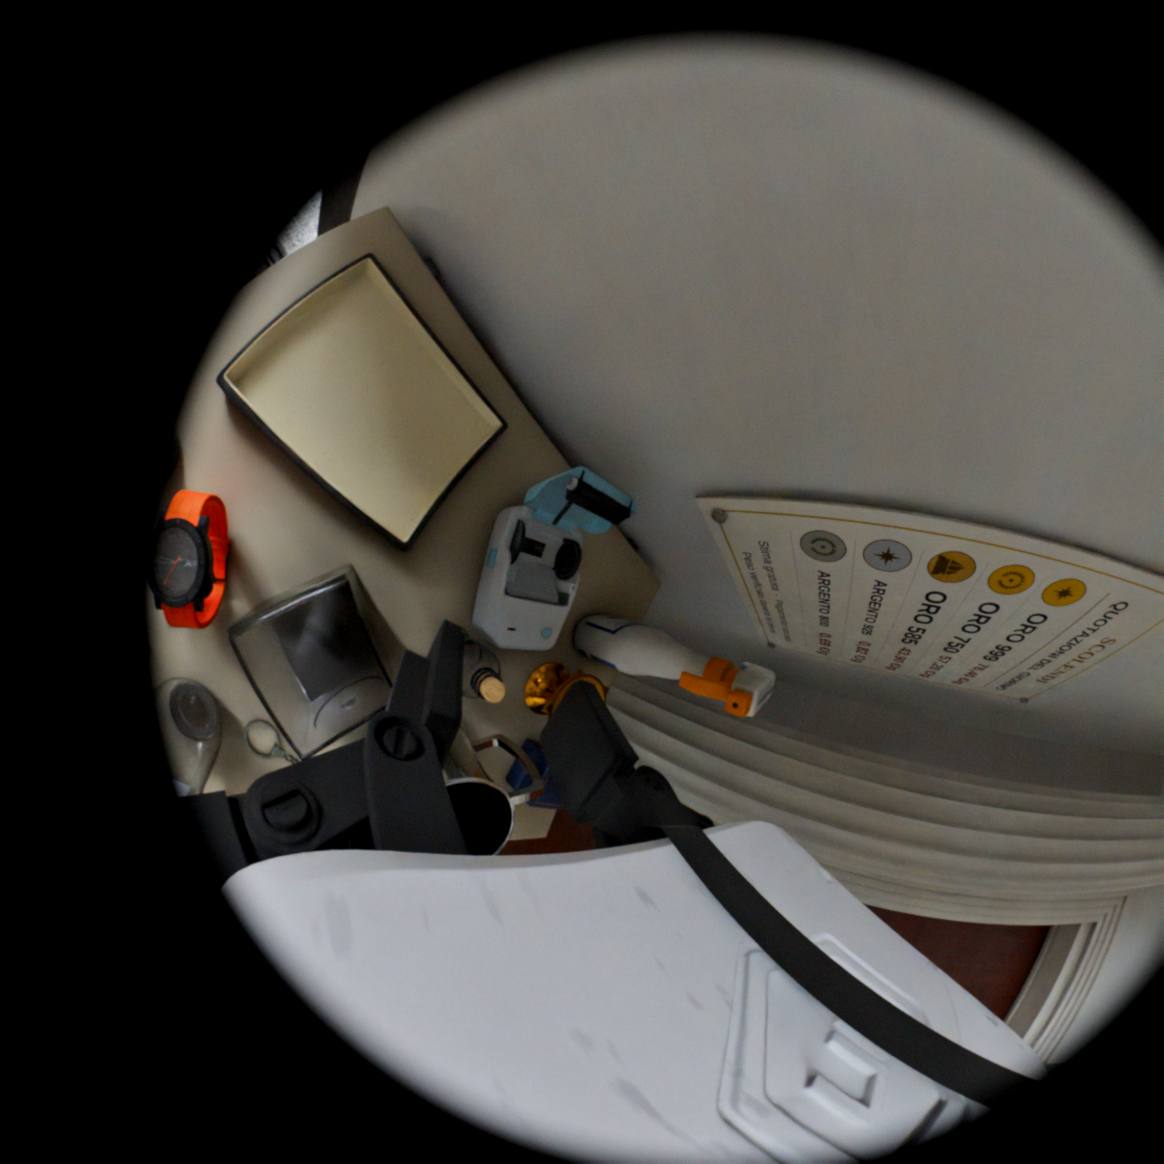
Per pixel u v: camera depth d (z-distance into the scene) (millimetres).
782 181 51
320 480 74
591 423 235
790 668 663
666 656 283
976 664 304
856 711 701
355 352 66
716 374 163
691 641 779
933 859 270
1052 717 355
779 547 279
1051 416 85
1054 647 204
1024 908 261
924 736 608
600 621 316
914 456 158
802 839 348
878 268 75
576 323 145
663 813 63
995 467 131
